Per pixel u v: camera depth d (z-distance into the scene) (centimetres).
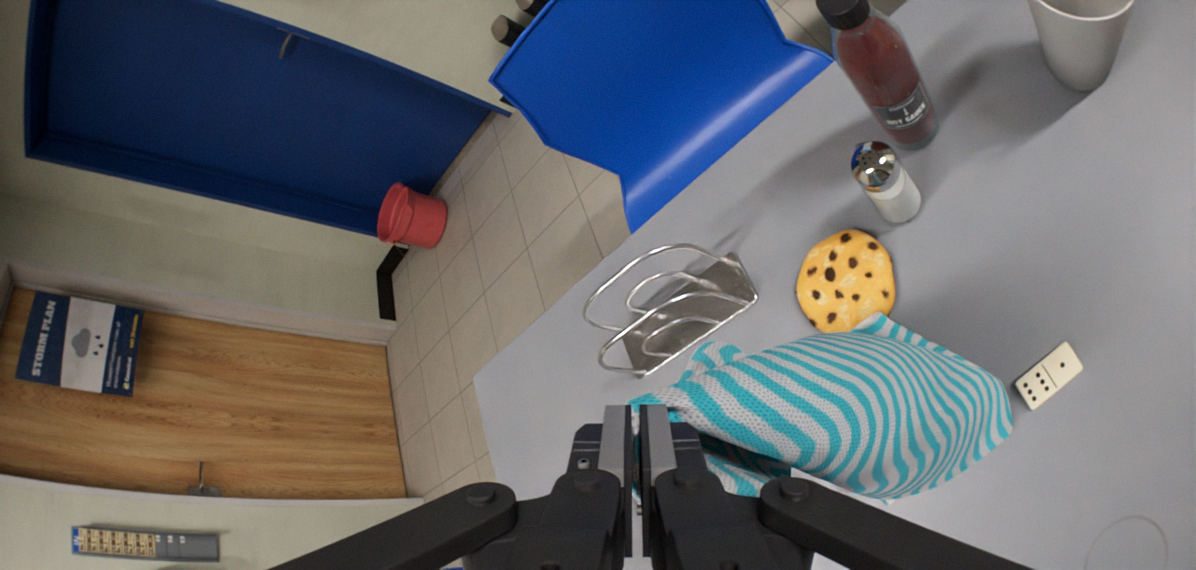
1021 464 26.4
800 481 8.4
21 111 109.3
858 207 38.2
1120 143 22.7
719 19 68.9
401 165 242.8
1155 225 20.8
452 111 225.8
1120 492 20.6
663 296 51.3
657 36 71.7
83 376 137.4
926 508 30.7
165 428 167.8
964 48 31.9
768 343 42.5
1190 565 15.1
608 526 7.8
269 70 172.1
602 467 9.9
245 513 164.4
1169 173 19.8
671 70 77.5
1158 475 18.7
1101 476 21.9
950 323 31.8
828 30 117.5
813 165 41.5
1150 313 20.8
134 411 160.0
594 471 9.3
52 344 130.8
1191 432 17.4
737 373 15.9
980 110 31.0
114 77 136.9
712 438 20.9
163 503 141.6
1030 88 27.9
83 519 113.8
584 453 11.3
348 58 183.2
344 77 190.0
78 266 152.2
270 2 136.6
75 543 106.4
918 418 20.9
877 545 6.5
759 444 15.5
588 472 9.2
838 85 40.3
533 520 8.8
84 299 149.5
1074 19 17.9
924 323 33.3
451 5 165.6
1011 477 26.7
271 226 224.2
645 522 10.0
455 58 186.3
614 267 56.6
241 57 161.3
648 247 53.6
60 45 111.1
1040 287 27.2
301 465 207.0
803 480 8.7
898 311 34.9
